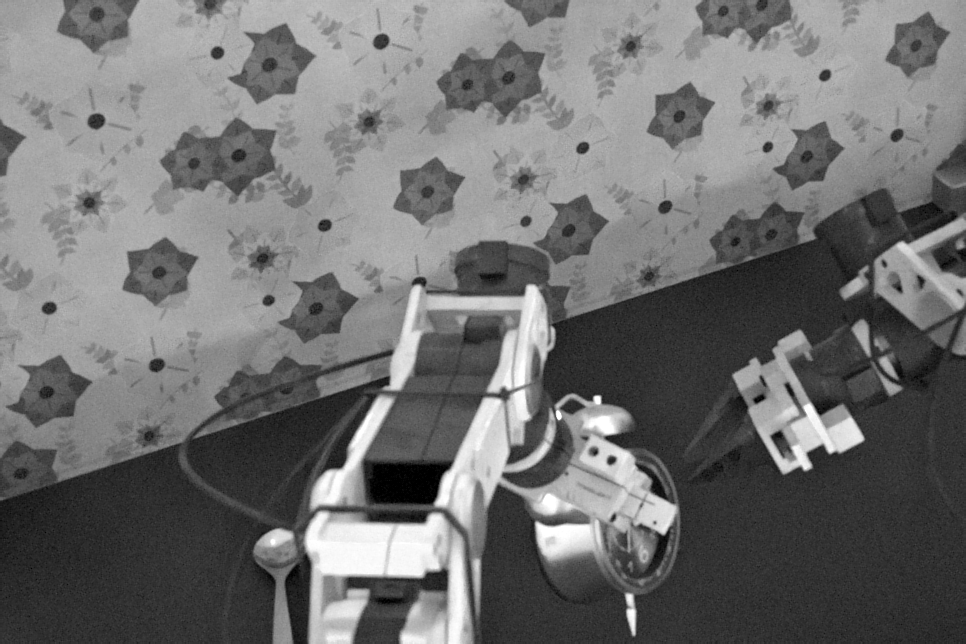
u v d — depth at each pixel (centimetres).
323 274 189.1
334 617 104.3
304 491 184.5
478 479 106.5
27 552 182.0
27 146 172.2
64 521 185.0
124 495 187.0
